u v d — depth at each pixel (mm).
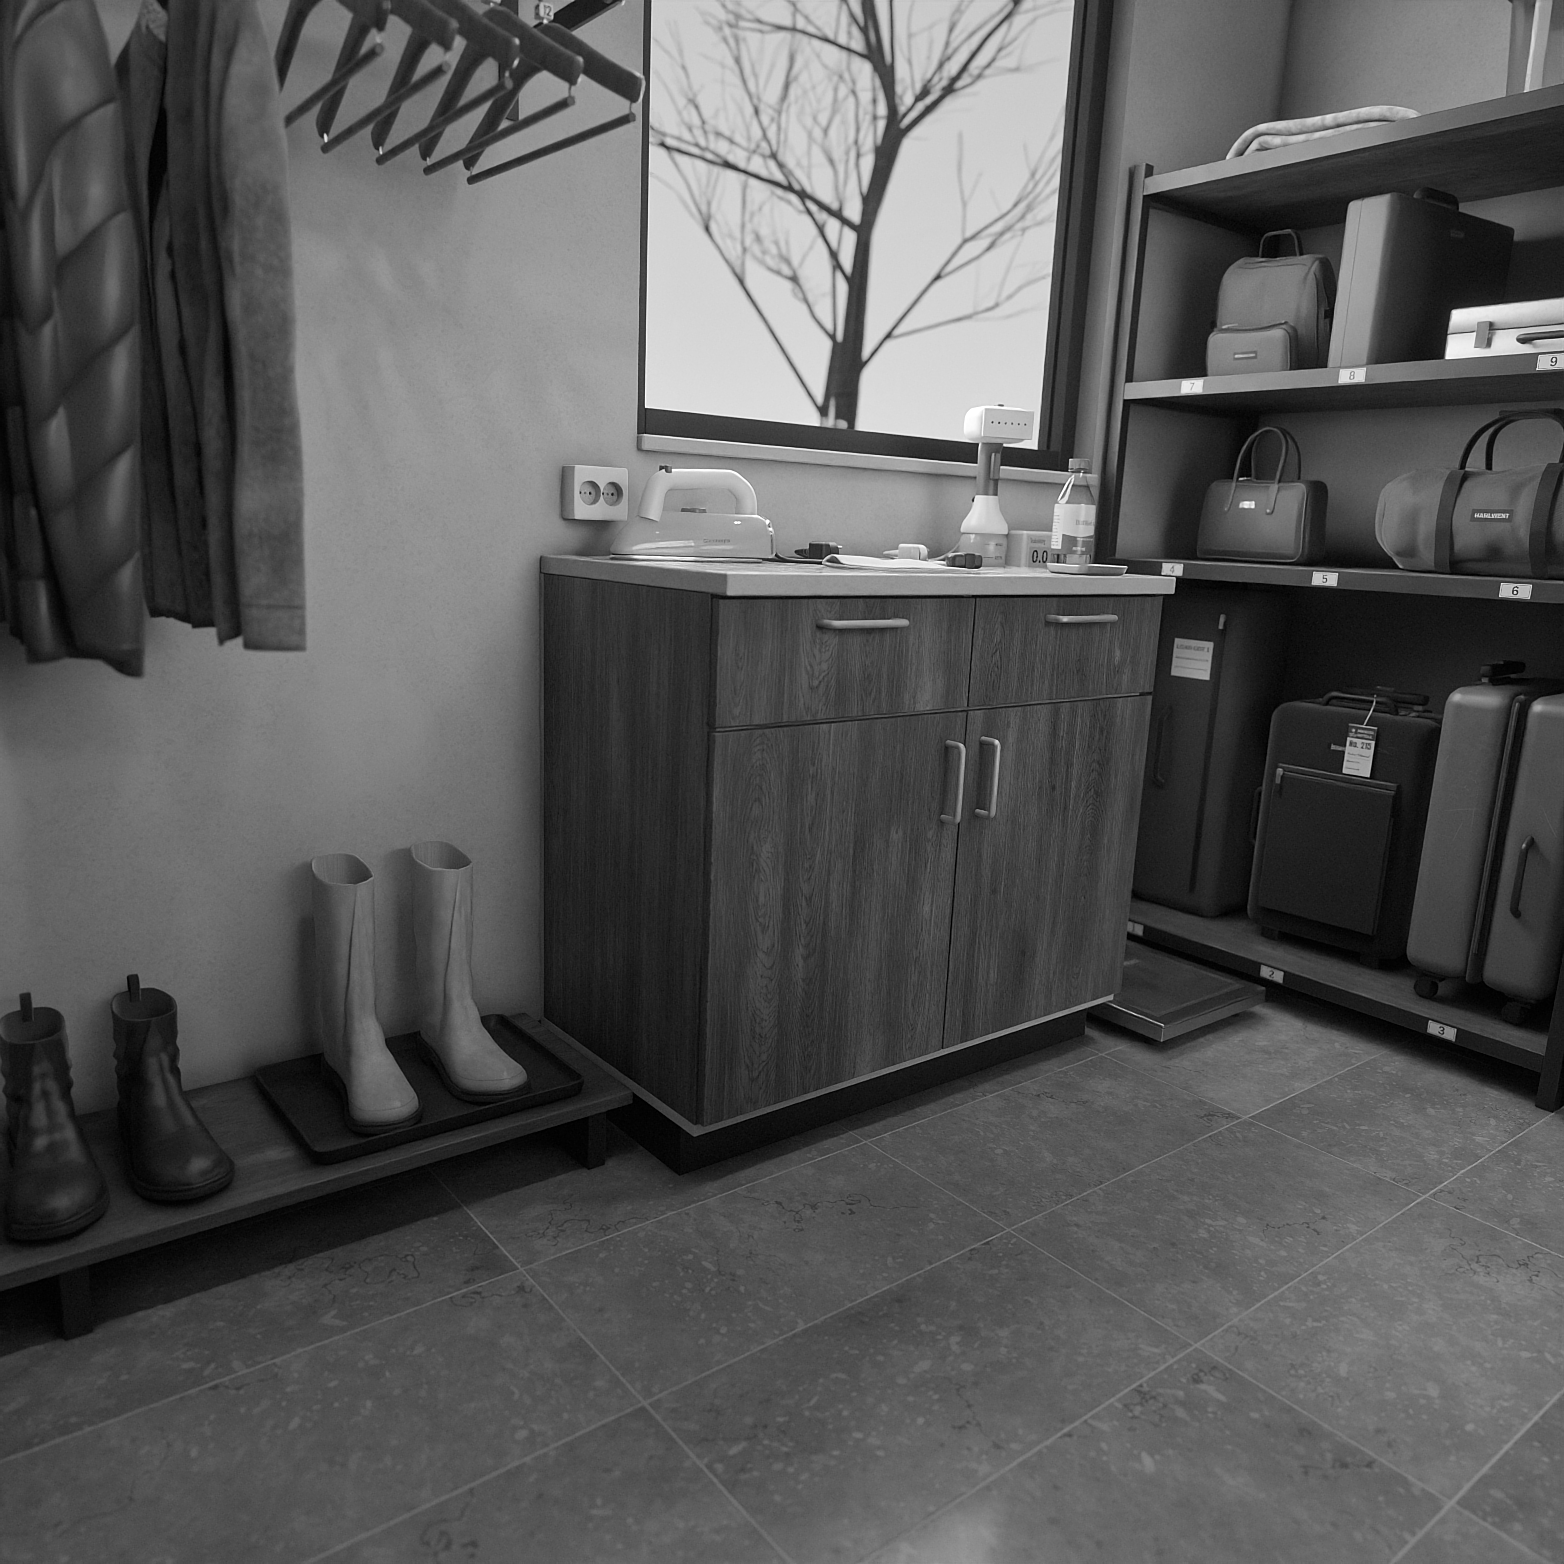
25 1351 1401
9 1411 1309
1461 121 2117
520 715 2001
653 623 1718
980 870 2020
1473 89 2592
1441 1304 1598
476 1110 1705
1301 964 2575
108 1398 1334
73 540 1119
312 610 1764
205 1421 1306
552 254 1883
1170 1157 1950
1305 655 3011
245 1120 1699
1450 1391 1433
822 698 1735
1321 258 2574
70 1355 1398
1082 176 2643
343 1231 1659
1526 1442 1356
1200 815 2816
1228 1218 1781
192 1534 1163
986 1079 2201
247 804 1761
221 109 1130
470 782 1969
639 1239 1669
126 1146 1591
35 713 1575
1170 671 2844
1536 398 2501
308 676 1779
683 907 1730
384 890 1914
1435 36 2640
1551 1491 1287
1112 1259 1668
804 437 2315
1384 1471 1305
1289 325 2570
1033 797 2069
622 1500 1224
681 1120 1793
